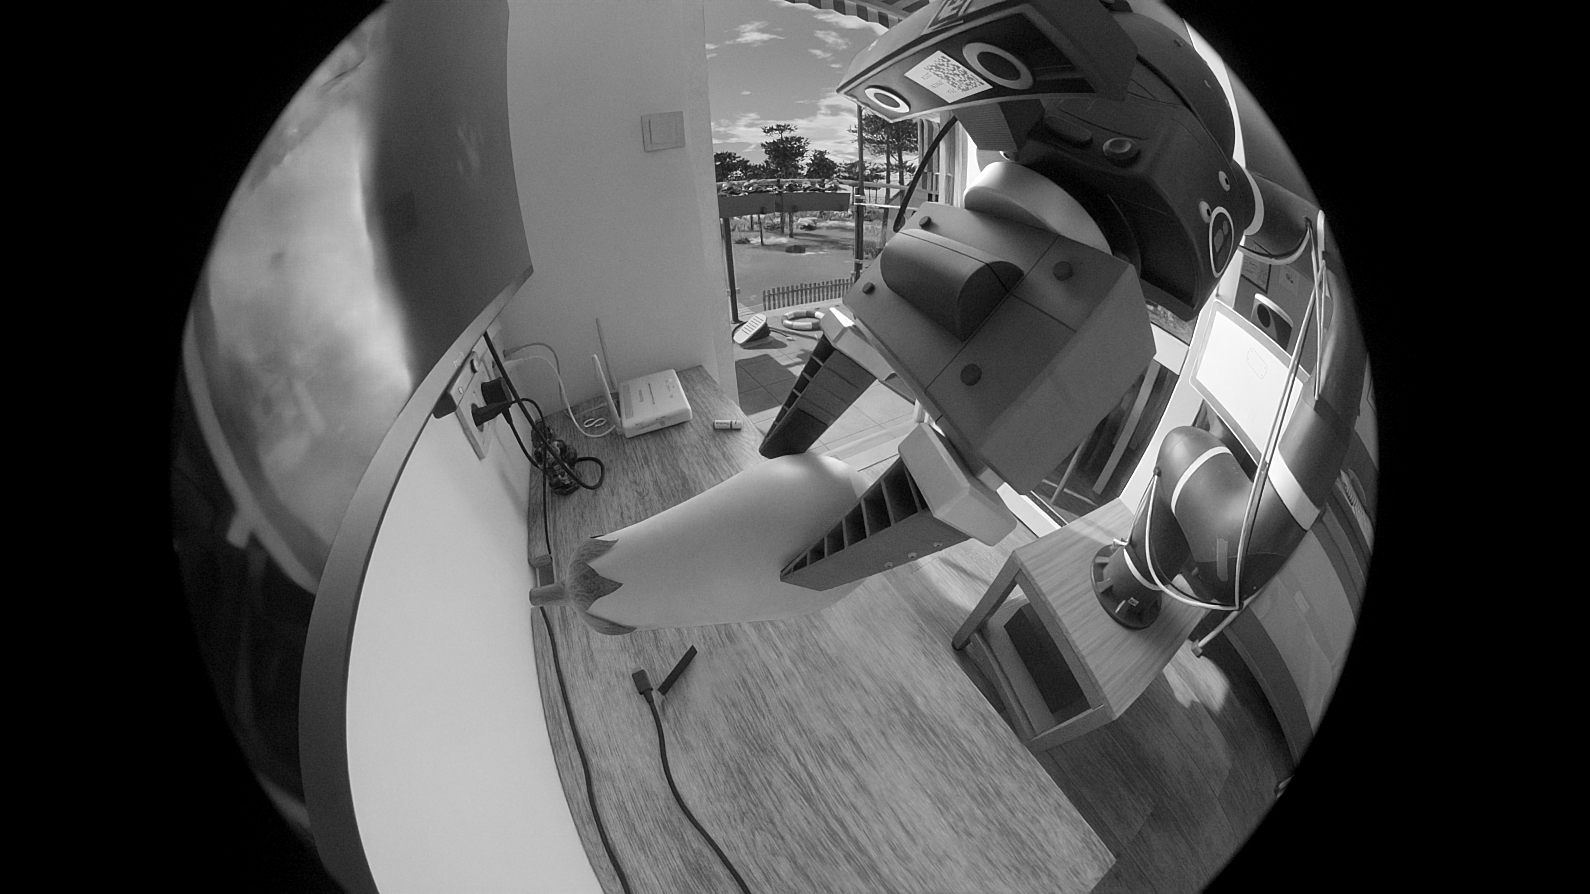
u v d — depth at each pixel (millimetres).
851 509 119
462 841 79
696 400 722
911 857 177
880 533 105
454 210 150
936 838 187
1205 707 438
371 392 74
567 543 461
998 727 257
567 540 465
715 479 546
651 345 785
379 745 74
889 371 173
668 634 364
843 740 274
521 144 405
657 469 570
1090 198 66
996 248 93
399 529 183
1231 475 215
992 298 86
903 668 322
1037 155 70
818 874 176
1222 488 222
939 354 102
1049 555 605
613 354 754
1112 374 72
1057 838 146
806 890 164
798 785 244
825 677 323
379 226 68
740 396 1951
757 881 173
